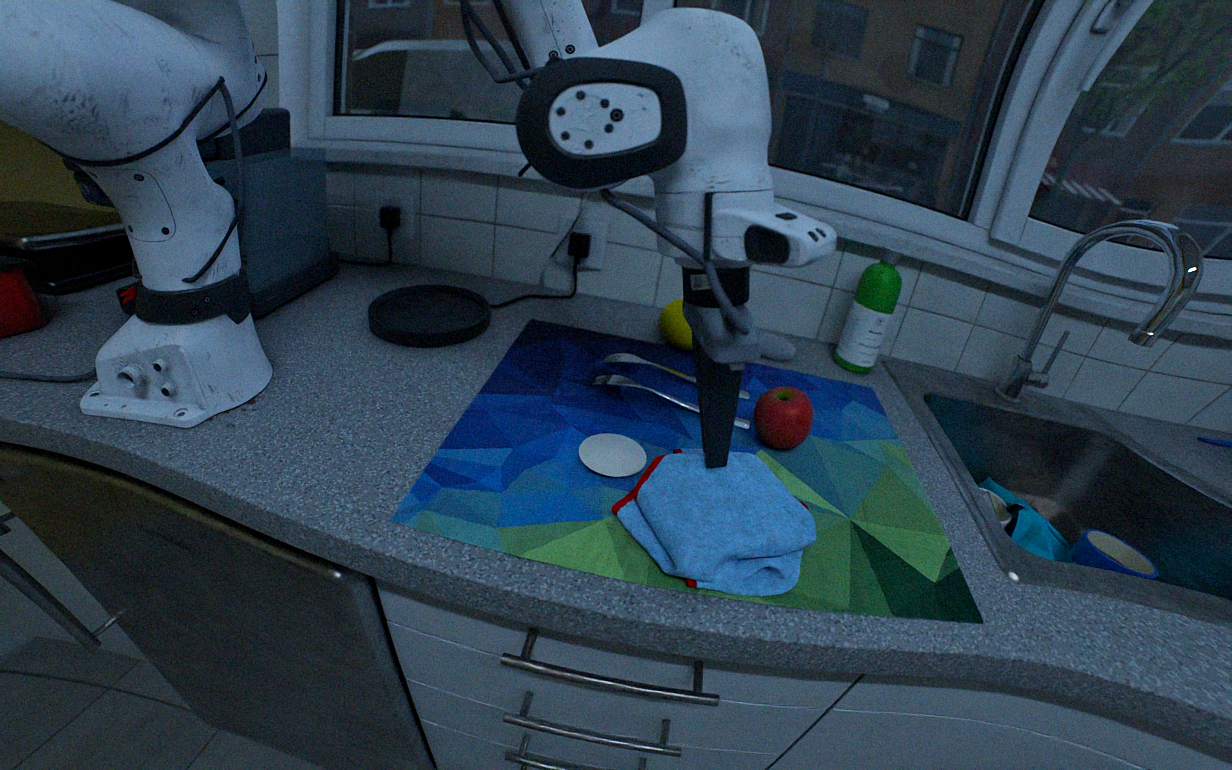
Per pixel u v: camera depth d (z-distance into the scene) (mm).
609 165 309
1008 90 701
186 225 386
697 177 324
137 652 798
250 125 630
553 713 534
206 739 832
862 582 398
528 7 365
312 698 591
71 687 881
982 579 404
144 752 806
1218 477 635
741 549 384
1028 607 374
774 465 538
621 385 617
